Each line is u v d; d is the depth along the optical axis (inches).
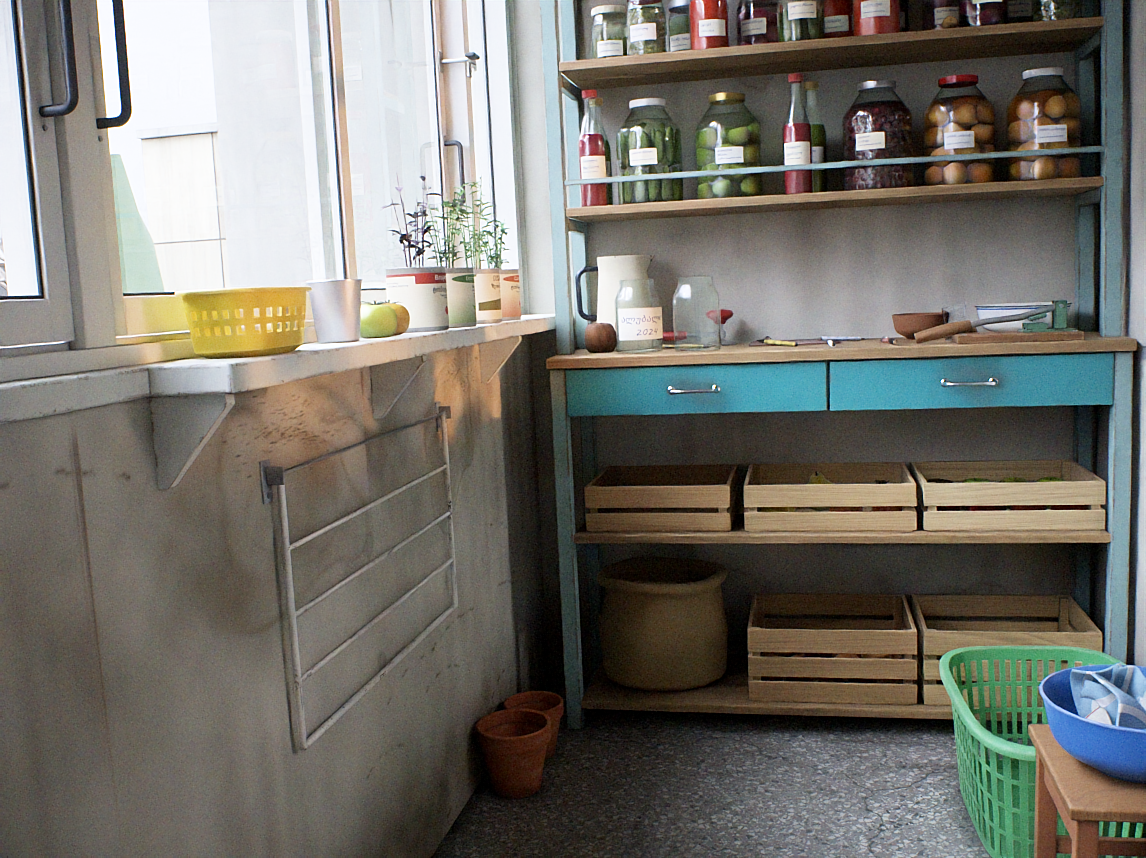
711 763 90.55
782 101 100.92
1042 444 100.24
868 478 102.48
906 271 100.69
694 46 93.96
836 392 90.19
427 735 77.16
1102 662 82.87
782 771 88.35
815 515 92.89
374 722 67.82
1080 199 94.55
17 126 39.79
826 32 94.96
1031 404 87.13
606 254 106.23
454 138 91.81
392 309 63.22
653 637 97.99
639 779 88.26
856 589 105.60
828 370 90.92
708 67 96.05
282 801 55.70
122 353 44.18
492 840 79.39
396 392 68.15
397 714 71.64
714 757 91.68
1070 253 97.53
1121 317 87.97
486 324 80.55
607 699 98.55
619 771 89.94
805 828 78.89
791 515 93.31
